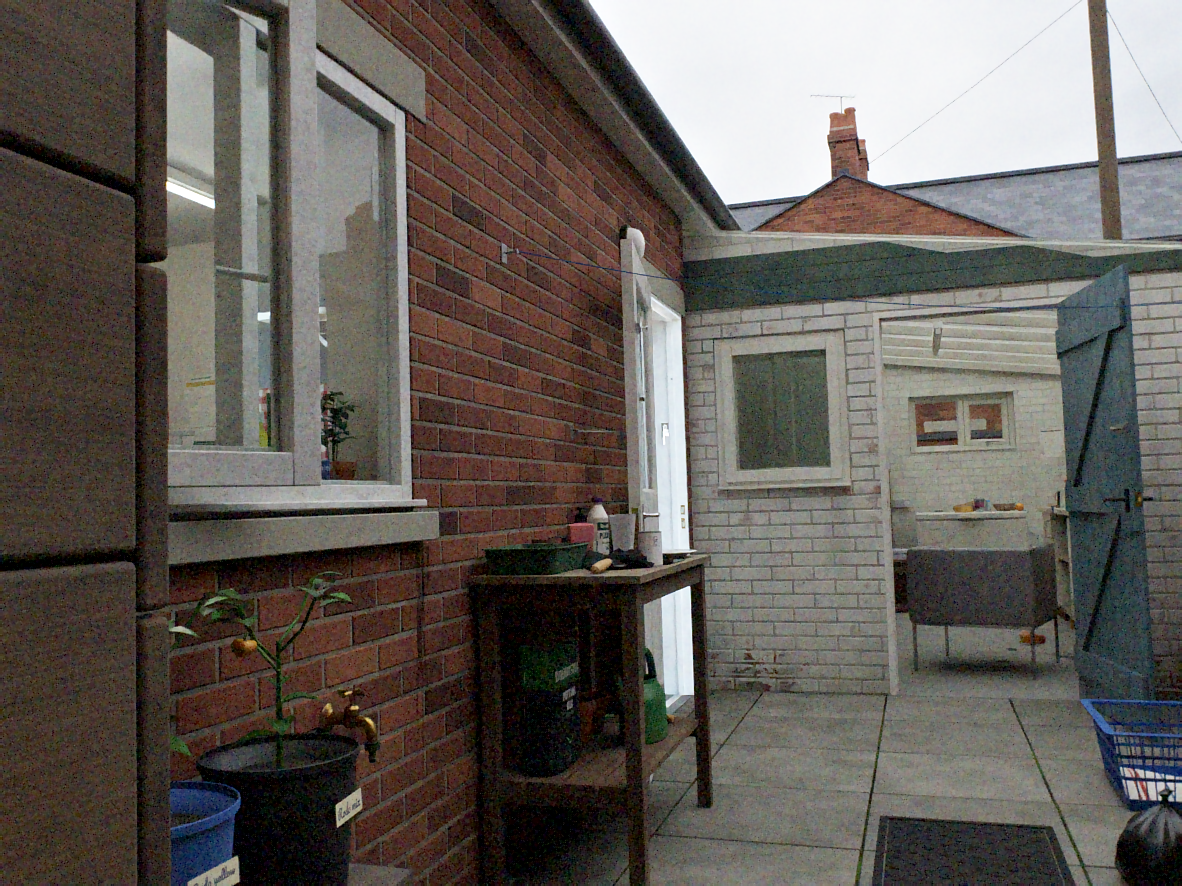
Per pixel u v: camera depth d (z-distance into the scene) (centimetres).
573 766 290.1
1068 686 533.8
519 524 320.0
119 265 30.9
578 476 377.7
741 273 561.1
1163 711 467.6
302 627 164.3
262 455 173.9
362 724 208.5
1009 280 517.4
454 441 277.7
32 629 27.2
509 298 321.0
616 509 423.0
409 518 242.0
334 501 213.0
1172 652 486.9
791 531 546.9
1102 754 363.9
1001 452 993.5
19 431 27.1
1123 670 432.4
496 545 301.7
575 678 297.5
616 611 416.8
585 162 405.3
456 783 268.7
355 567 226.1
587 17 342.2
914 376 1022.7
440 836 258.5
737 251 564.2
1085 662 479.8
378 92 247.9
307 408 181.5
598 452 402.7
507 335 317.8
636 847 264.6
